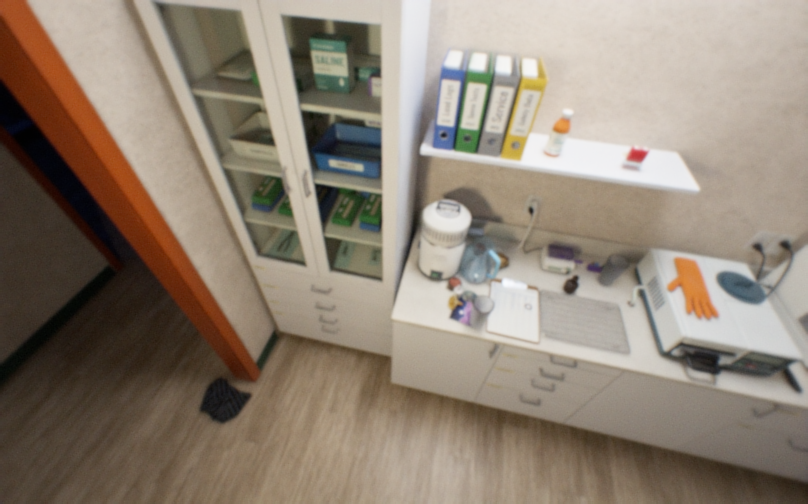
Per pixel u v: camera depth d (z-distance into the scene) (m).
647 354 1.428
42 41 0.820
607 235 1.729
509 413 2.122
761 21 1.048
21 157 2.027
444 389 2.020
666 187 1.219
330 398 2.149
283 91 1.080
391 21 0.877
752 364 1.328
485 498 1.822
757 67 1.128
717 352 1.322
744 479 1.920
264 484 1.833
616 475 1.913
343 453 1.944
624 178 1.234
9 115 3.938
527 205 1.701
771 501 1.854
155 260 1.353
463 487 1.852
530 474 1.904
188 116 1.231
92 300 2.582
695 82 1.195
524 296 1.606
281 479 1.851
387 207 1.329
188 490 1.805
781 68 1.117
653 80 1.218
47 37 0.828
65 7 0.865
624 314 1.560
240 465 1.889
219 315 1.697
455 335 1.567
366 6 0.866
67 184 3.521
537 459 1.955
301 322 2.181
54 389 2.133
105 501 1.762
